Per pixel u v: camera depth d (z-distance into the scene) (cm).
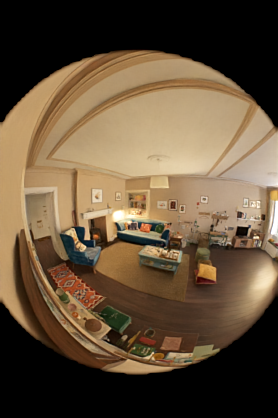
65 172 235.1
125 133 105.8
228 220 304.8
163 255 240.2
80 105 42.4
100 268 239.2
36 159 110.3
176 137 107.1
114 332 70.5
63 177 232.8
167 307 123.1
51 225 246.1
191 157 167.7
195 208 371.8
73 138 95.7
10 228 9.1
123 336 63.7
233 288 107.8
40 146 78.9
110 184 400.9
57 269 193.2
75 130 77.8
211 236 317.5
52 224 236.8
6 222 6.9
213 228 341.8
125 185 509.5
